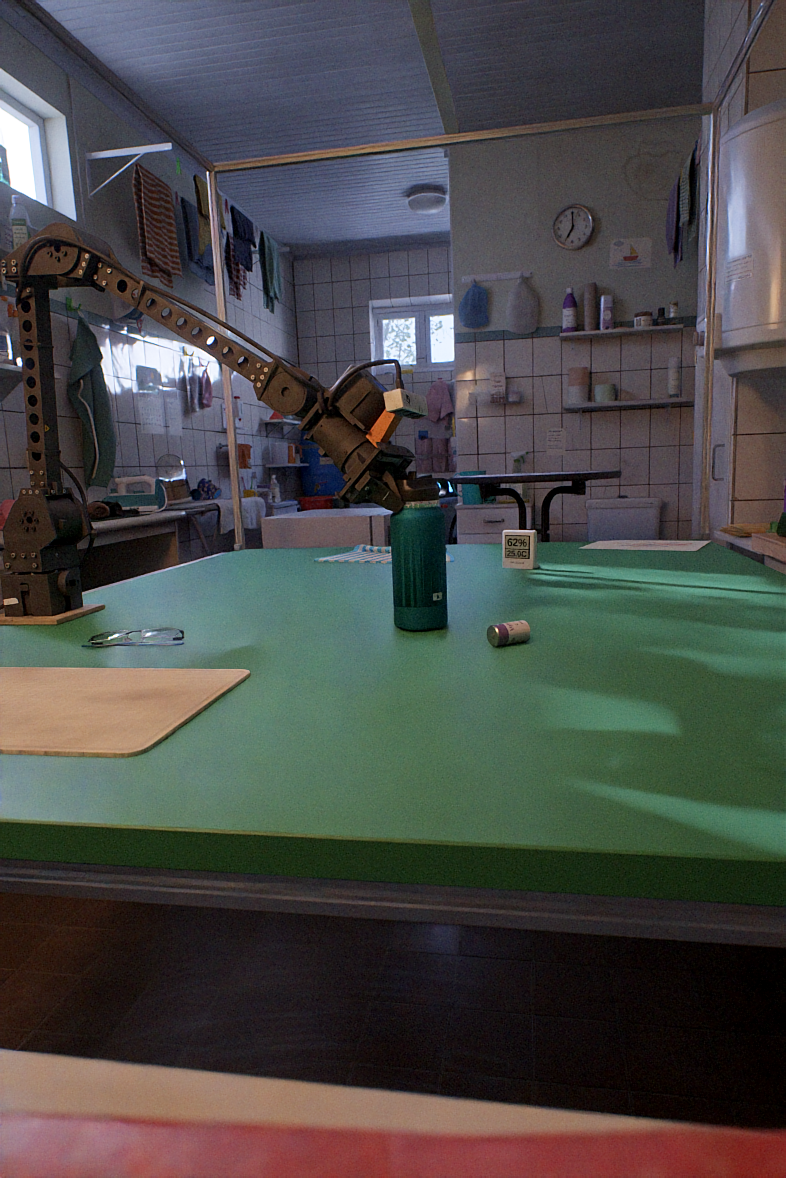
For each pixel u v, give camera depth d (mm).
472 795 494
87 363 3113
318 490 5940
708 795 480
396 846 440
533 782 510
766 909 417
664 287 3963
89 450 3173
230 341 1029
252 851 458
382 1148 126
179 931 1690
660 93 3593
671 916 434
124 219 3561
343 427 998
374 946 1608
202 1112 208
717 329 1957
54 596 1173
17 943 1671
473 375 4207
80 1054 1339
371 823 461
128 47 3028
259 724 652
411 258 5897
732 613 1026
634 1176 110
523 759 550
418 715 658
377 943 1618
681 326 3853
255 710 691
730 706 647
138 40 2983
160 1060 1318
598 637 919
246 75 3282
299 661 863
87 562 3027
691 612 1044
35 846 486
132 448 3610
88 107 3279
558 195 3974
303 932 1668
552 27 3011
